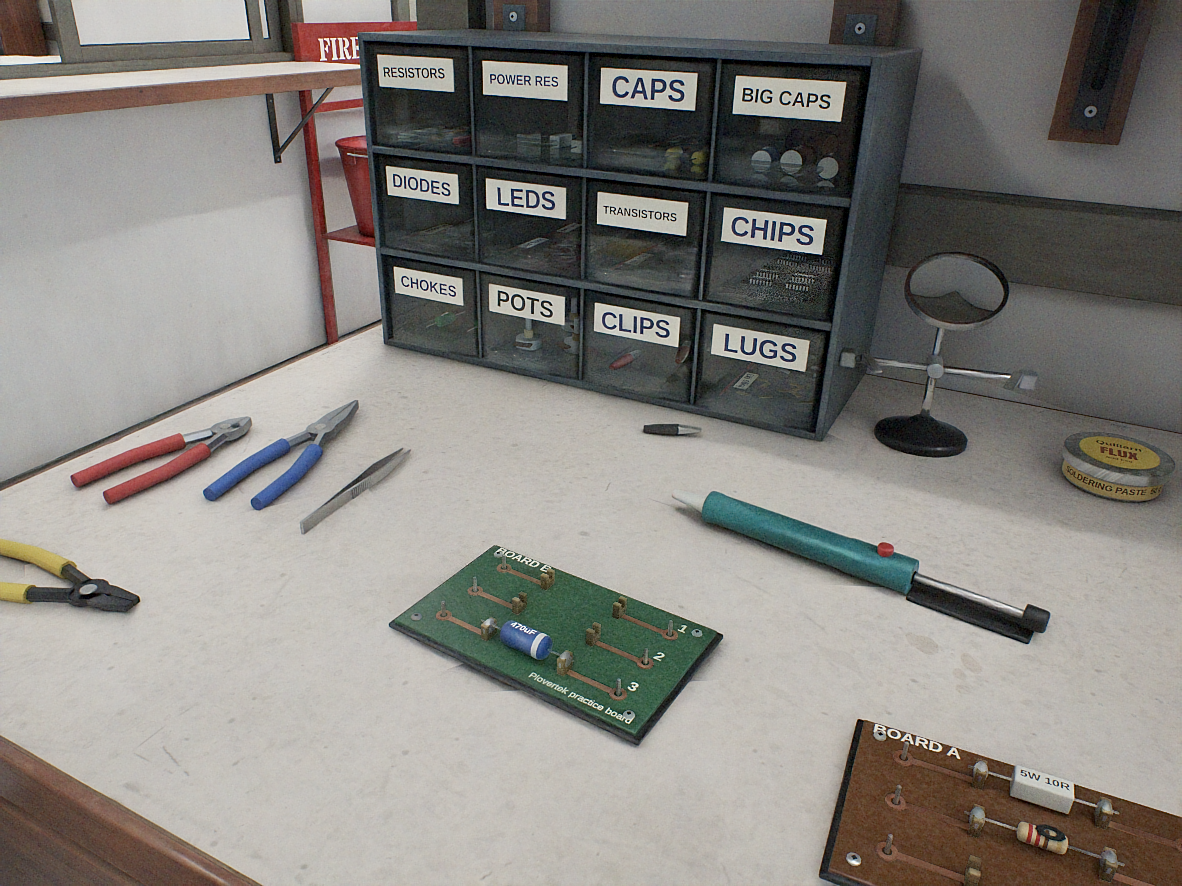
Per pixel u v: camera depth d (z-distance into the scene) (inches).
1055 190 27.82
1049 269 27.86
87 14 78.51
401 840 13.79
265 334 106.08
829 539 20.41
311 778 14.84
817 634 18.51
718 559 20.92
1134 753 15.73
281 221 104.36
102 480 23.65
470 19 33.78
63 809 14.81
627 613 18.50
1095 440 25.02
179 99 74.61
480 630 17.89
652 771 15.13
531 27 32.58
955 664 17.76
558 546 21.27
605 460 25.29
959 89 27.95
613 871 13.38
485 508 22.78
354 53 105.60
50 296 81.67
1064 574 20.67
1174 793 14.95
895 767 14.92
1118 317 28.38
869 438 26.94
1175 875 13.17
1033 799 14.15
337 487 23.58
